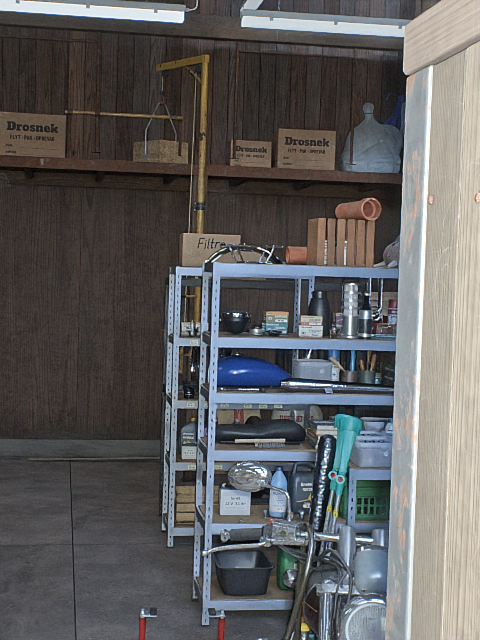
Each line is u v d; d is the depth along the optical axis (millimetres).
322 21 6892
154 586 6377
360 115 10779
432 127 829
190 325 7340
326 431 5797
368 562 2966
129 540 7416
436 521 799
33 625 5636
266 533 3215
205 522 5680
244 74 10594
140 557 6996
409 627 851
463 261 755
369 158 9732
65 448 10514
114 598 6126
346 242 5804
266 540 3170
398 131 9840
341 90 10739
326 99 10722
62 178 10365
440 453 794
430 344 821
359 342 5755
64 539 7390
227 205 10629
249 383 5870
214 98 10560
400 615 864
